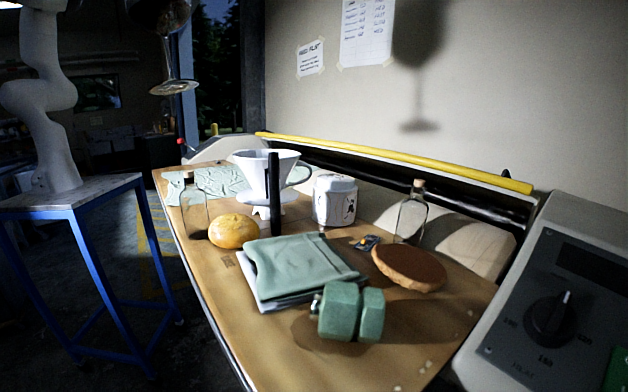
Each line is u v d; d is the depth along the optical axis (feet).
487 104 1.593
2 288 3.100
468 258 0.970
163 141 13.567
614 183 1.032
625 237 0.570
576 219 0.705
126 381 3.168
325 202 1.266
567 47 1.021
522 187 1.014
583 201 0.987
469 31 1.489
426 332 0.661
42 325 3.833
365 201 1.476
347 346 0.627
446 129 1.945
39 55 1.541
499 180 1.104
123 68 13.918
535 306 0.487
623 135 0.925
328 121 3.170
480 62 1.520
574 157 1.202
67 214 1.835
